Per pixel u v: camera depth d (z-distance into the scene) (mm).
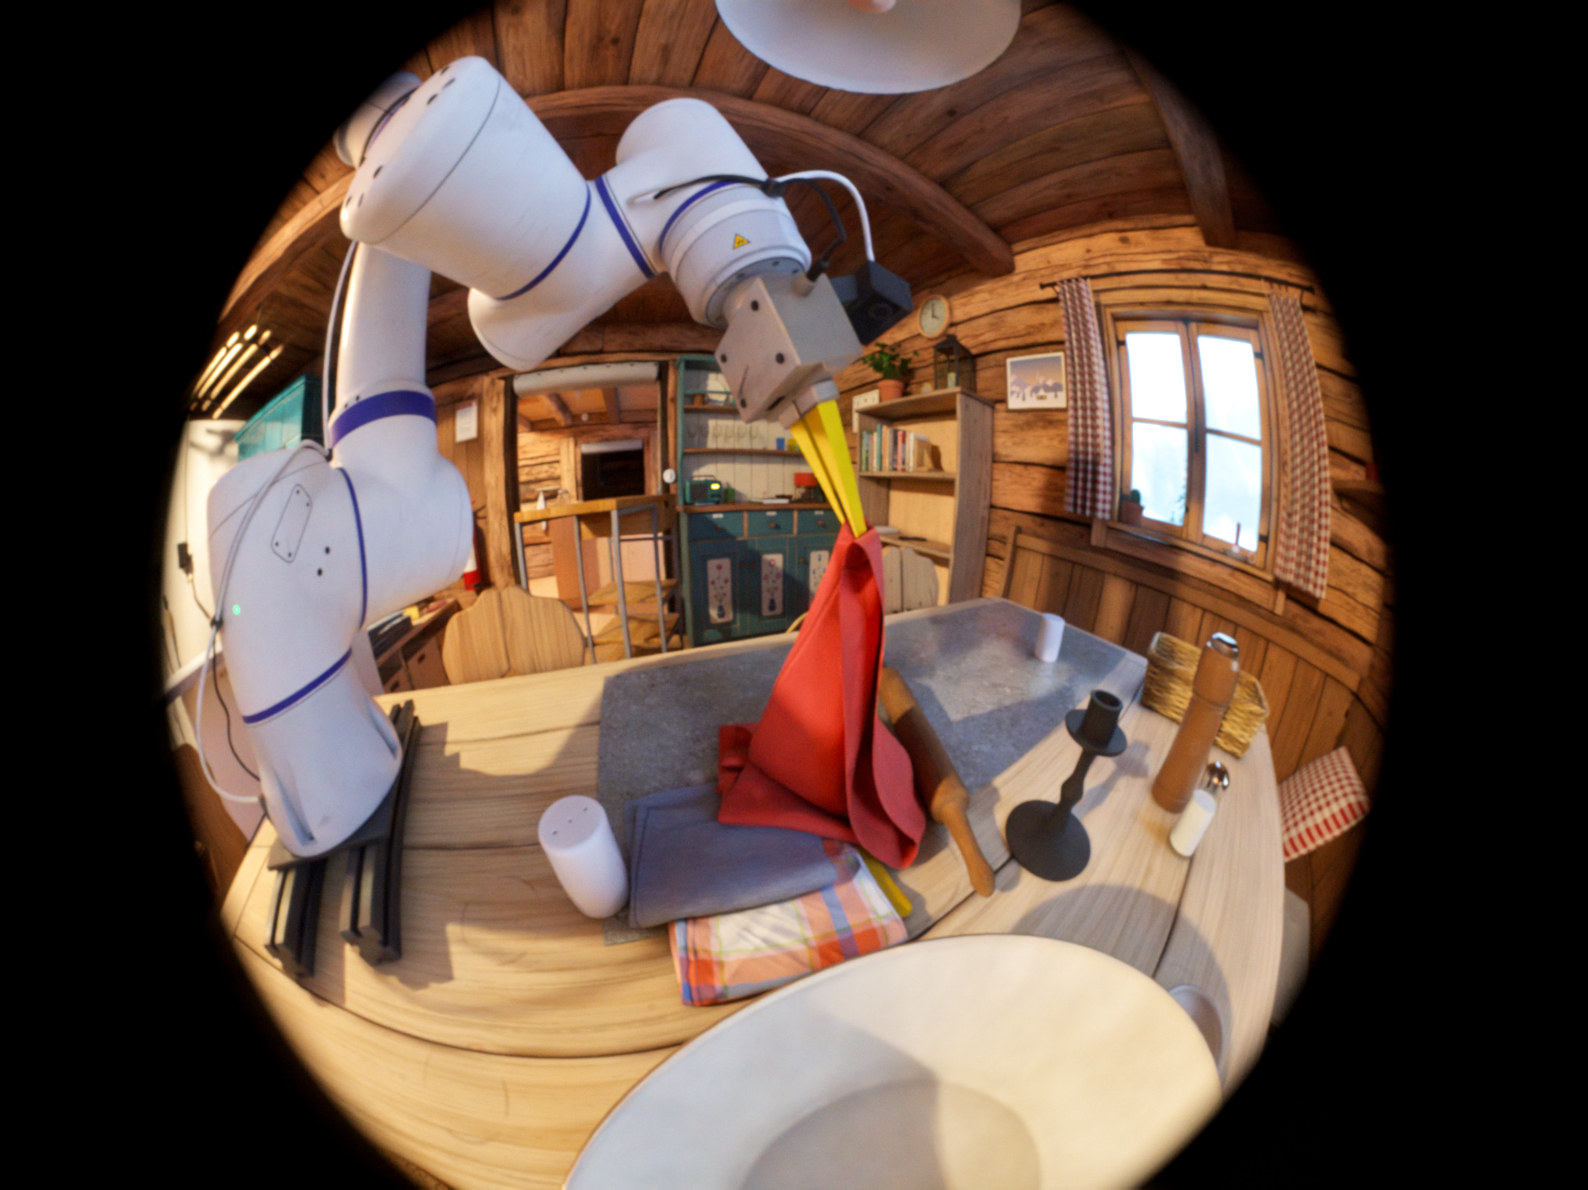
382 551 186
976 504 1414
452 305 903
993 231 874
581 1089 74
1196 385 461
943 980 99
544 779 297
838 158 600
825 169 657
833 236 1187
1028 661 539
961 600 1526
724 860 214
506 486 1944
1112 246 505
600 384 2099
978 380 1360
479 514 1901
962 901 198
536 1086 64
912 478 1799
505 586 2117
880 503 2099
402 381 179
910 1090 82
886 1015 98
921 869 227
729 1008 140
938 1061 89
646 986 146
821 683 245
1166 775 203
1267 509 306
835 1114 77
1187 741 182
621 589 1306
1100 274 569
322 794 91
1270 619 323
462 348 1465
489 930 143
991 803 277
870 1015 98
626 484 8256
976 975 96
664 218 148
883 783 251
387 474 187
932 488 1776
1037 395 1091
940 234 895
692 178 125
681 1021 129
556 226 110
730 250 150
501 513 1980
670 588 2106
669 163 124
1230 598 482
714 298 180
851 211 988
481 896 164
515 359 192
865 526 242
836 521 2615
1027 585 1287
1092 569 1000
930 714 418
